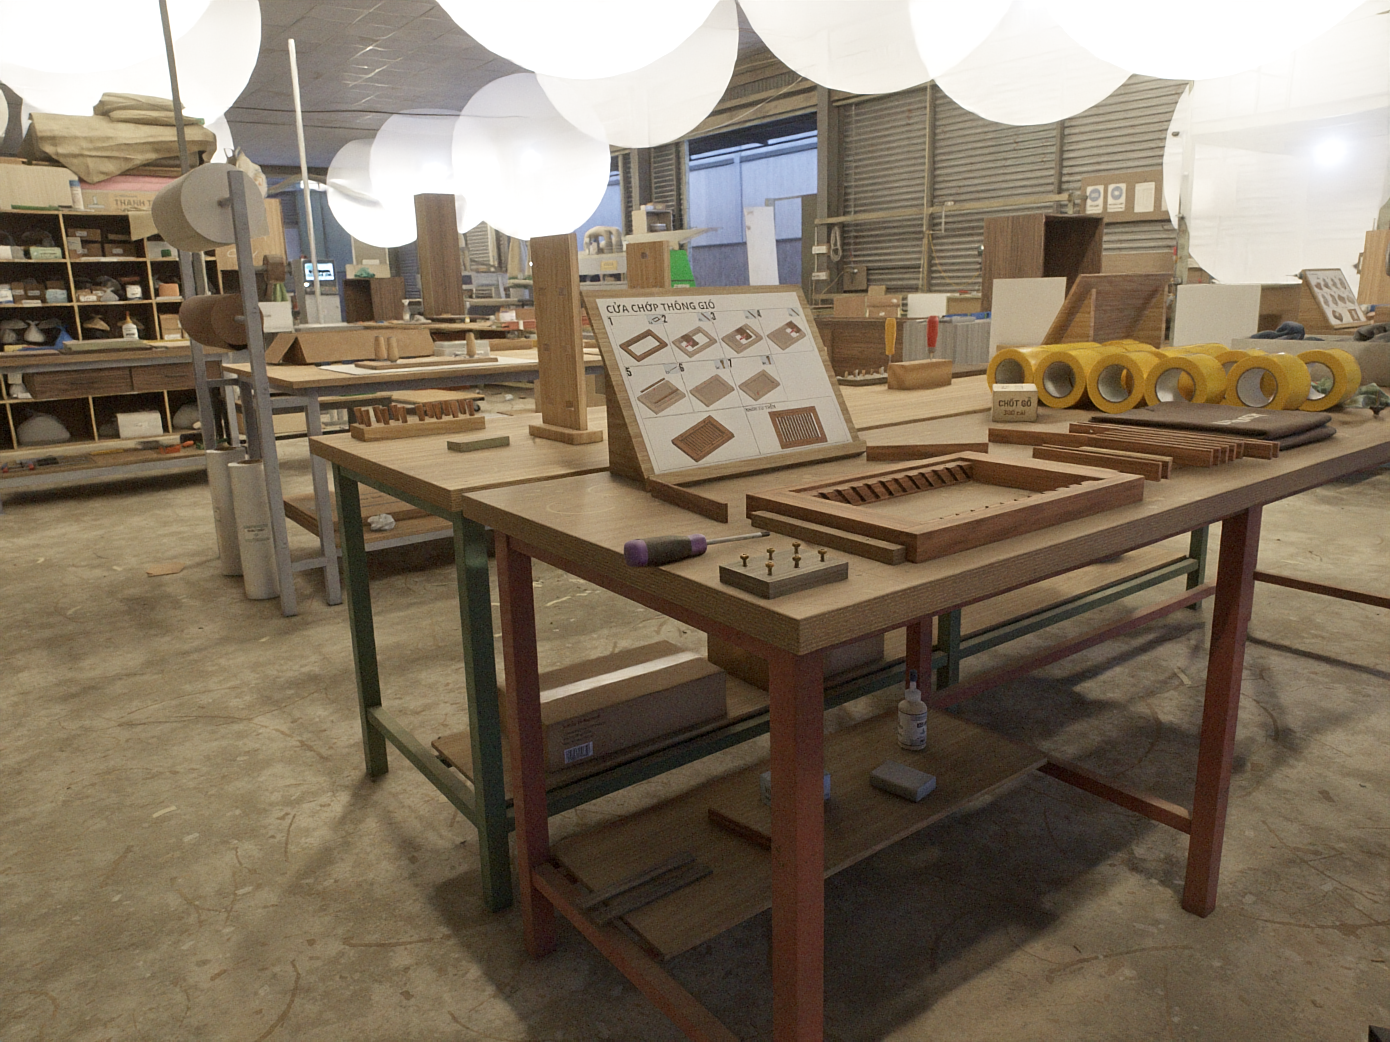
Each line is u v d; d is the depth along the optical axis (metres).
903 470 1.410
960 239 12.222
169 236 3.563
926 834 1.945
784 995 1.052
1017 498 1.221
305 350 3.903
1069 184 10.951
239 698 2.696
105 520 4.907
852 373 9.151
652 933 1.390
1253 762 2.183
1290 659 2.752
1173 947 1.589
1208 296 5.254
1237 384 1.998
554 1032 1.452
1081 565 1.242
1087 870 1.809
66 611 3.481
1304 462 1.537
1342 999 1.475
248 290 3.123
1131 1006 1.463
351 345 4.014
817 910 1.031
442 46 13.339
